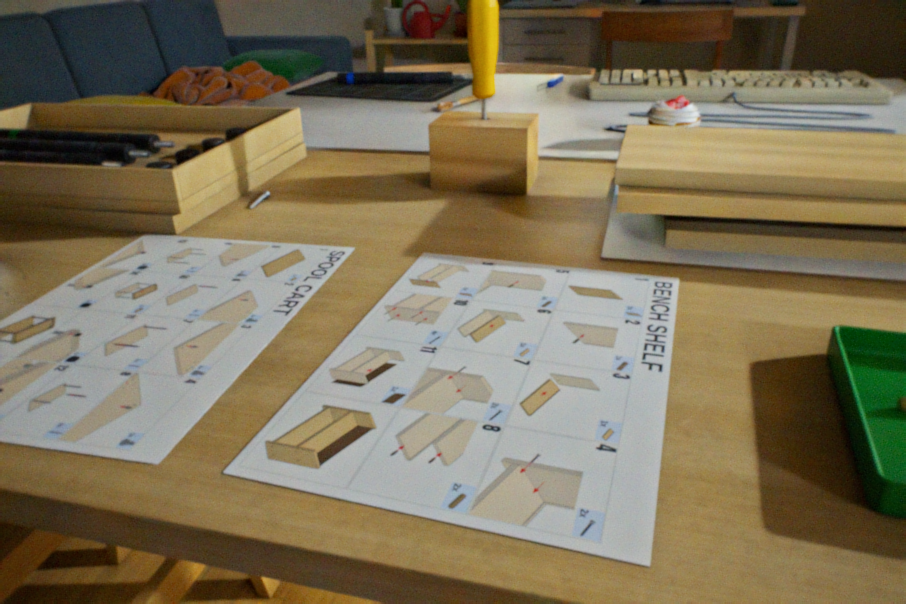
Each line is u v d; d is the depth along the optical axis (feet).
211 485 1.157
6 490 1.164
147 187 2.171
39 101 8.328
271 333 1.607
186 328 1.642
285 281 1.858
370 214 2.311
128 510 1.111
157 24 10.452
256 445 1.244
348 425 1.288
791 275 1.800
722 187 1.885
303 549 1.030
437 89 4.229
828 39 10.798
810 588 0.939
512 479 1.145
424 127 3.395
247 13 13.068
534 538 1.030
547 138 3.132
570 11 9.410
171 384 1.430
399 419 1.300
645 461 1.174
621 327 1.582
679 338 1.535
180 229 2.211
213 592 4.062
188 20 10.954
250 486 1.152
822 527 1.035
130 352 1.550
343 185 2.603
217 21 11.719
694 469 1.156
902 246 1.805
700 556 0.993
